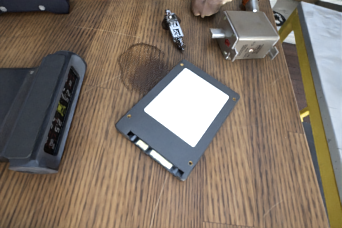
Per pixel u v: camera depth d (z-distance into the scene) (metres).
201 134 0.141
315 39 0.387
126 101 0.153
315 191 0.141
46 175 0.119
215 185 0.132
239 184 0.135
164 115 0.144
